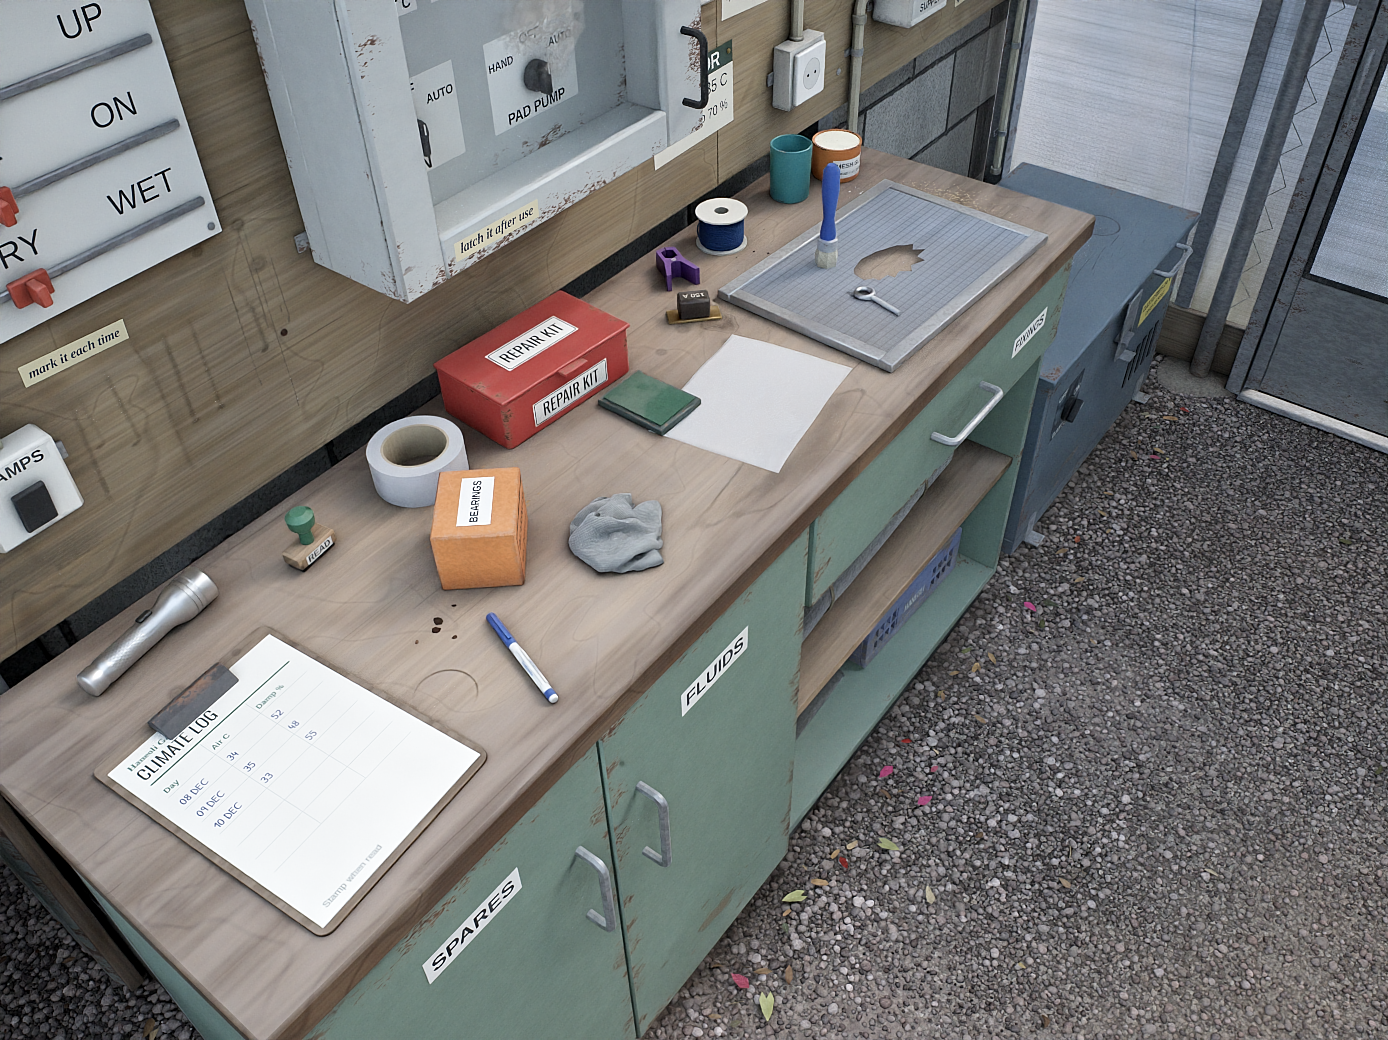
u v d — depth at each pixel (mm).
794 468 1401
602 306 1673
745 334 1612
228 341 1232
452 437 1384
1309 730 2184
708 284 1709
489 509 1241
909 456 1602
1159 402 2937
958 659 2339
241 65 1112
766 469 1401
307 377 1342
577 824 1224
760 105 1873
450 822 1052
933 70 2553
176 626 1236
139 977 1844
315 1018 947
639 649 1198
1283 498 2664
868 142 2444
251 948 966
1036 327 1846
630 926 1475
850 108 2091
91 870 1022
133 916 989
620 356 1521
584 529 1288
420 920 1041
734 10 1712
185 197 1108
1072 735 2190
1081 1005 1813
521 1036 1336
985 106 2868
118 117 1022
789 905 1956
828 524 1458
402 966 1048
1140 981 1839
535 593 1260
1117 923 1913
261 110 1150
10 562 1127
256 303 1242
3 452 1049
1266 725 2198
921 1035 1788
